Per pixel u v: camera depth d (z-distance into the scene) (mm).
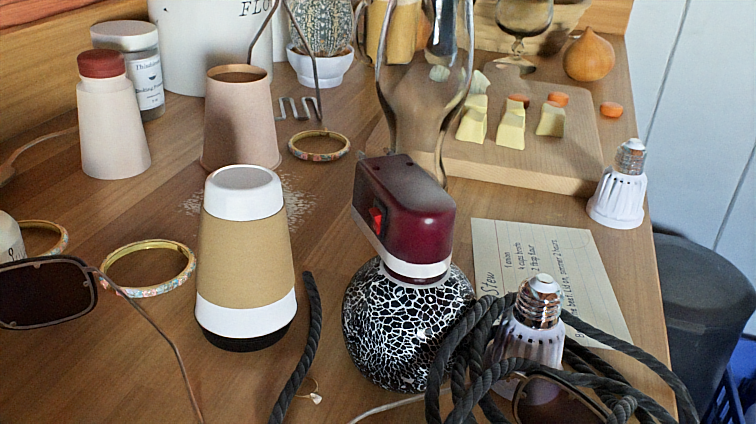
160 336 404
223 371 381
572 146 664
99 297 434
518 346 363
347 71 896
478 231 539
